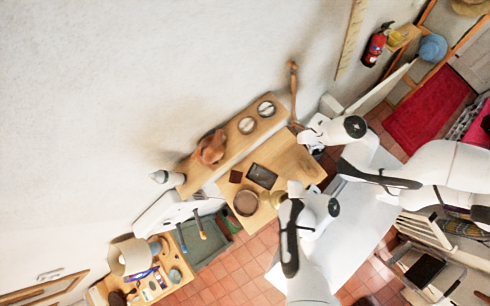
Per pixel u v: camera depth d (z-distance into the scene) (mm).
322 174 978
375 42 744
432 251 938
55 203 283
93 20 147
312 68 710
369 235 828
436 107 1714
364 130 407
